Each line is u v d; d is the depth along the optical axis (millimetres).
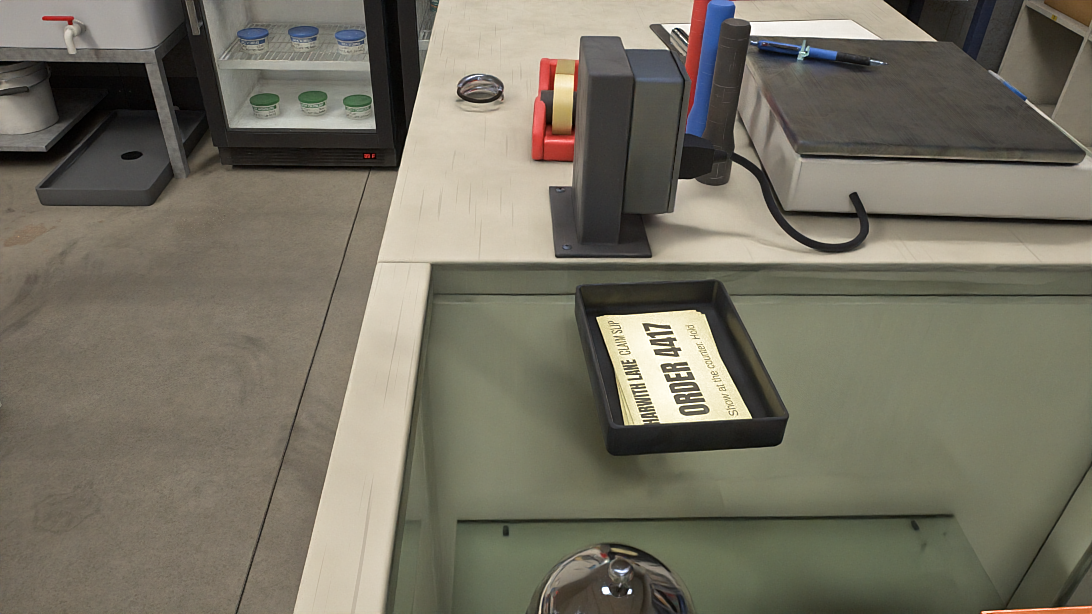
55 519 1606
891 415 769
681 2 1294
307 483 1699
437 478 795
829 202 719
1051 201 715
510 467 790
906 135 698
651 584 361
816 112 735
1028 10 3028
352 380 539
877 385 746
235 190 2724
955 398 759
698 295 609
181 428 1819
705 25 767
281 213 2608
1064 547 856
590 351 534
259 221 2564
